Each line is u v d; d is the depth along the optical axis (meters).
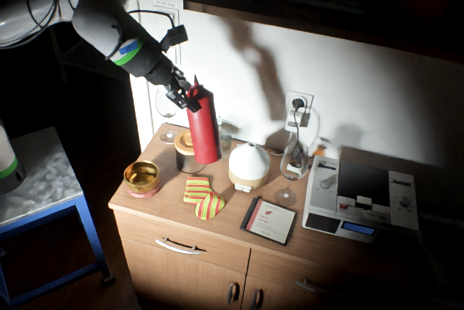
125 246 1.369
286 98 1.248
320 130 1.305
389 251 1.125
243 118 1.365
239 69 1.232
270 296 1.311
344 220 1.086
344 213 1.069
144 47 0.843
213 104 1.002
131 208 1.185
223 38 1.174
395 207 1.092
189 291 1.470
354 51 1.084
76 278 1.663
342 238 1.148
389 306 1.146
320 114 1.260
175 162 1.330
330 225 1.114
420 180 1.327
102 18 0.773
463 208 1.354
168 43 0.871
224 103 1.344
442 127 1.164
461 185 1.289
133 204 1.196
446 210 1.385
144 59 0.851
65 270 1.895
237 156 1.209
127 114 2.754
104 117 2.718
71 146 2.500
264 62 1.189
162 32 1.221
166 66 0.900
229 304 1.446
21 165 1.395
